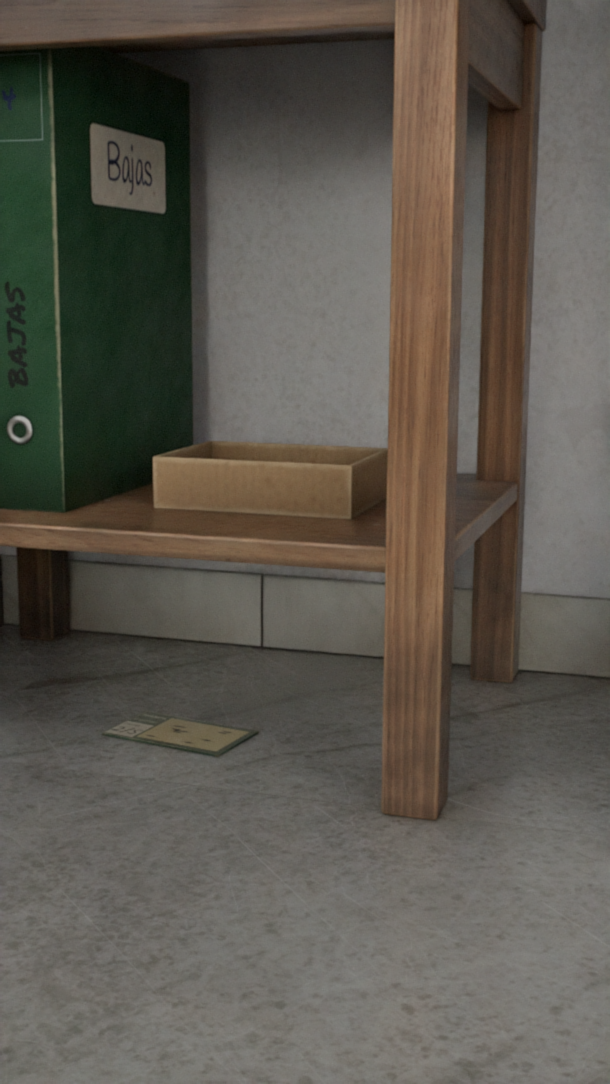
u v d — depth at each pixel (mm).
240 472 1002
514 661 1220
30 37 891
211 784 963
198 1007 664
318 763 1007
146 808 918
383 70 1206
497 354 1165
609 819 904
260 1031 642
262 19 842
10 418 1000
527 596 1242
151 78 1101
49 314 974
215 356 1304
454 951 721
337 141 1230
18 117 954
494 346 1165
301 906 773
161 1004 666
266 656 1301
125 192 1067
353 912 766
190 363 1221
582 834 878
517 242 1143
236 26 848
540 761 1015
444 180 819
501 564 1198
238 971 699
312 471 984
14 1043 631
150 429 1144
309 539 901
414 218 828
